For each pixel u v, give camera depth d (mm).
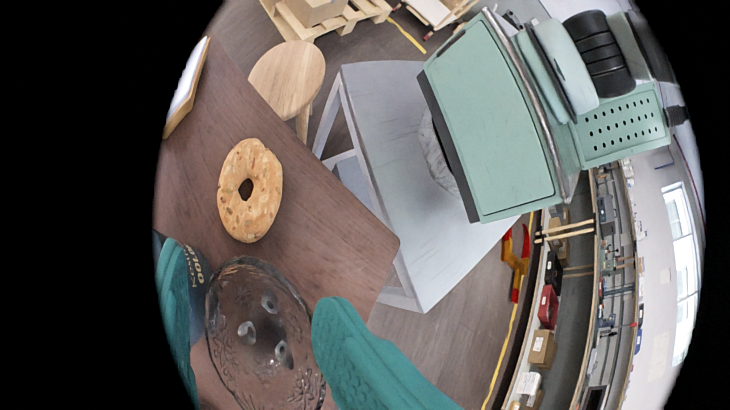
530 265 1926
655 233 1104
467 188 350
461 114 299
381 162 341
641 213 1408
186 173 73
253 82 327
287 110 413
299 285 177
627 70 107
